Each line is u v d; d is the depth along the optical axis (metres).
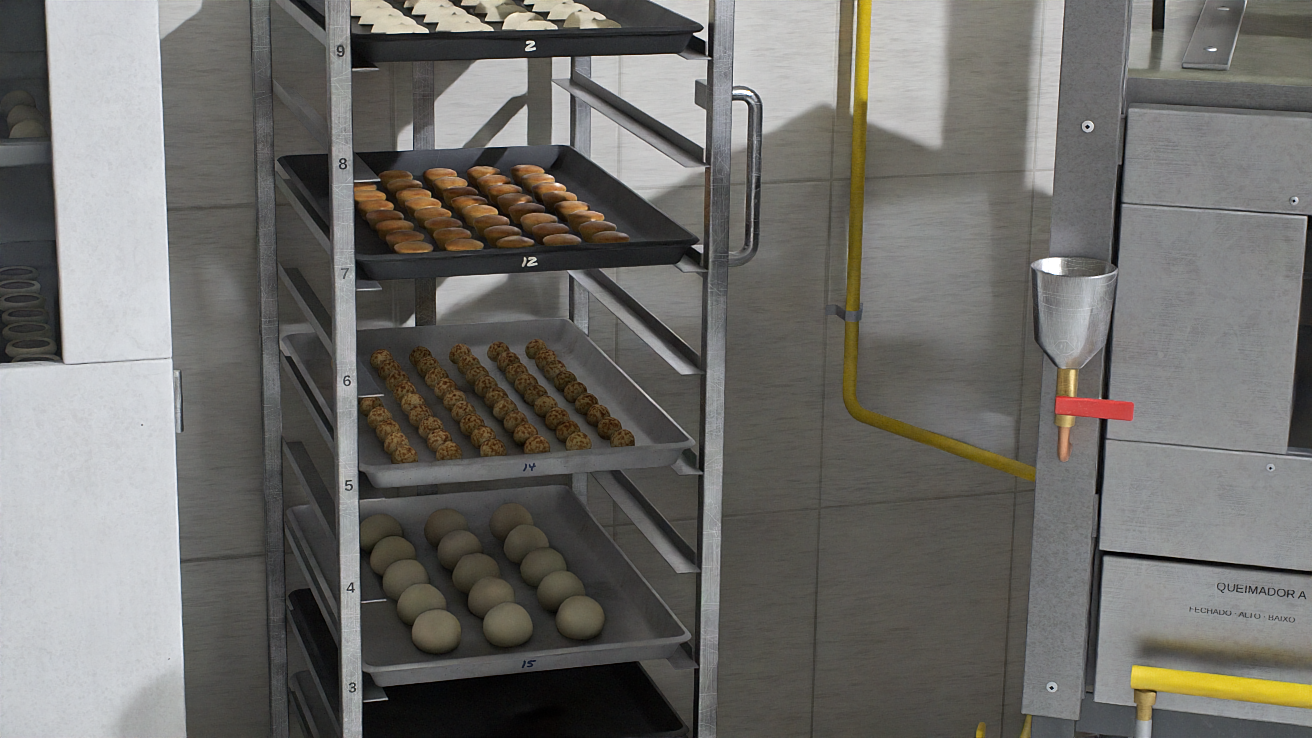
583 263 2.920
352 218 2.794
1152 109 2.104
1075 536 2.200
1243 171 2.097
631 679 3.311
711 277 2.937
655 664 3.845
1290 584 2.195
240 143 3.447
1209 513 2.181
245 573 3.615
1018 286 3.850
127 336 2.697
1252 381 2.141
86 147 2.631
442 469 2.932
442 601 3.177
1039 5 3.735
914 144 3.737
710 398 2.978
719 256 2.933
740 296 3.722
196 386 3.520
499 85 3.530
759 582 3.859
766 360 3.762
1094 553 2.255
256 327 3.522
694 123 3.628
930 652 3.980
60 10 2.586
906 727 4.004
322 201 3.256
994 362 3.873
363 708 3.238
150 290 2.691
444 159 3.440
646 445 2.991
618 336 3.683
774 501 3.829
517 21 3.020
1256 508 2.169
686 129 3.627
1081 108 2.101
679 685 3.866
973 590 3.972
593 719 3.215
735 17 3.603
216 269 3.484
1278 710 2.228
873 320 3.795
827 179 3.711
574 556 3.434
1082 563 2.205
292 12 3.140
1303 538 2.165
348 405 2.851
